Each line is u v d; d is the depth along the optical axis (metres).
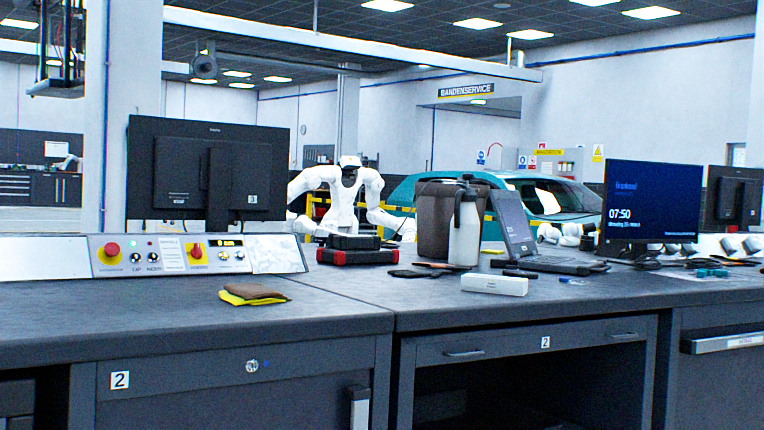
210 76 15.021
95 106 4.713
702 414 2.404
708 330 2.389
